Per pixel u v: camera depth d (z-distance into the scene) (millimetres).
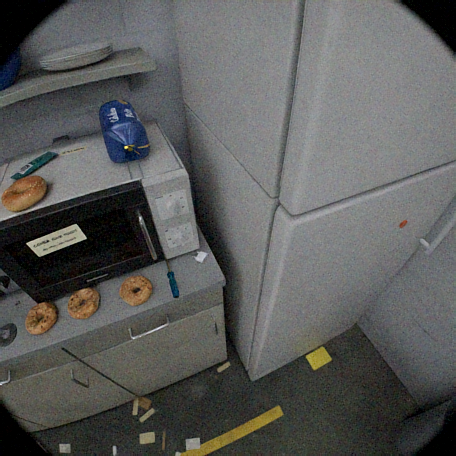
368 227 566
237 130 491
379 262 799
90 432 1115
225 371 1351
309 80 272
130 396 1102
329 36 227
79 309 602
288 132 362
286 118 347
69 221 511
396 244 756
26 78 569
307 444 1101
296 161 347
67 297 655
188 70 650
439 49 285
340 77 261
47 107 733
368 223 551
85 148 655
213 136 635
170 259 746
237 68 410
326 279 675
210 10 423
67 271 600
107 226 566
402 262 956
